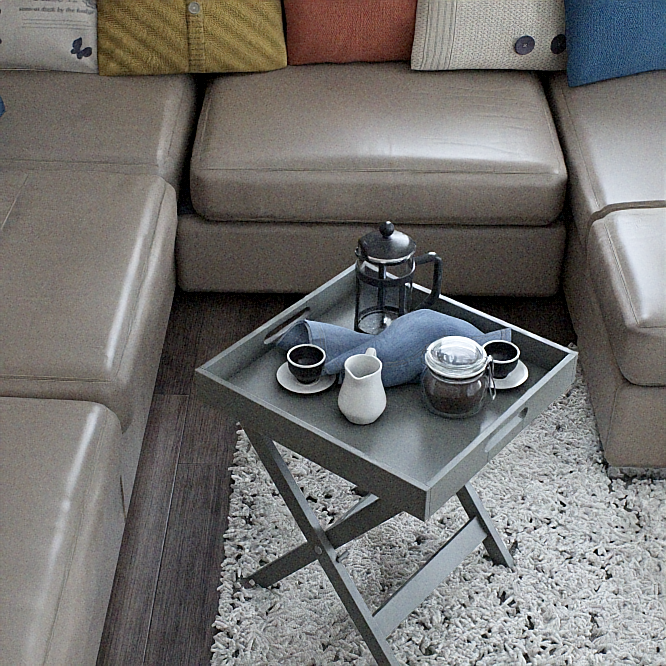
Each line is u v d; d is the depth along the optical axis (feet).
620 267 7.914
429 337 6.710
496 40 9.844
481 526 7.438
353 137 9.195
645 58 9.867
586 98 9.807
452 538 7.286
